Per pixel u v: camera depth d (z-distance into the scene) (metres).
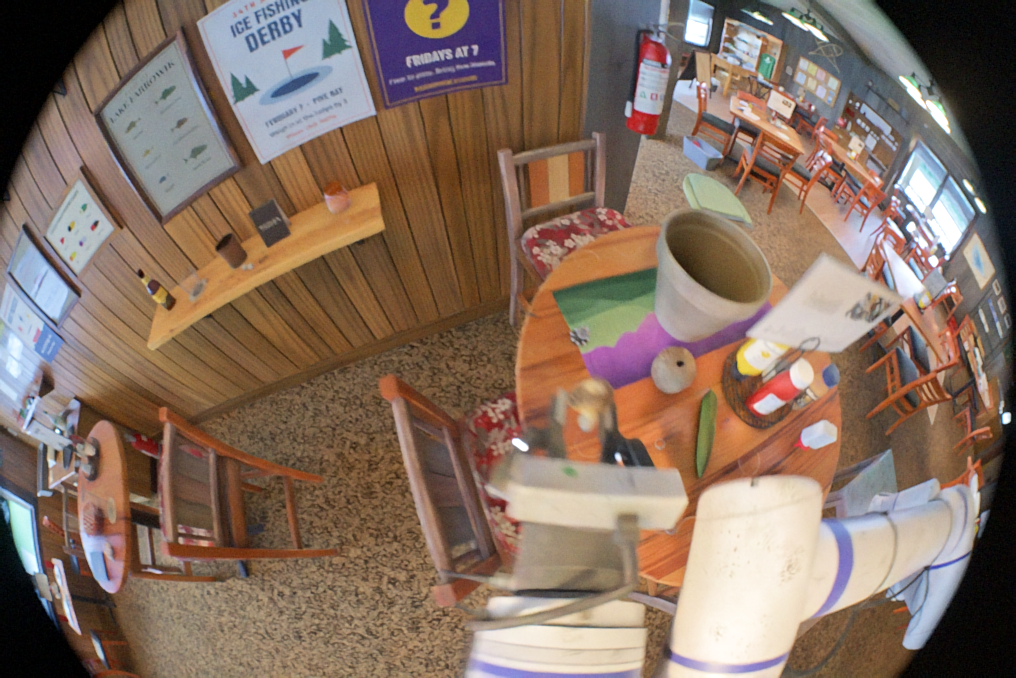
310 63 0.573
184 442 0.707
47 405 0.633
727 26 3.778
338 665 1.075
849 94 2.099
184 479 0.652
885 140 1.911
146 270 0.778
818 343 0.419
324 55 0.571
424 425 0.730
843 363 1.644
